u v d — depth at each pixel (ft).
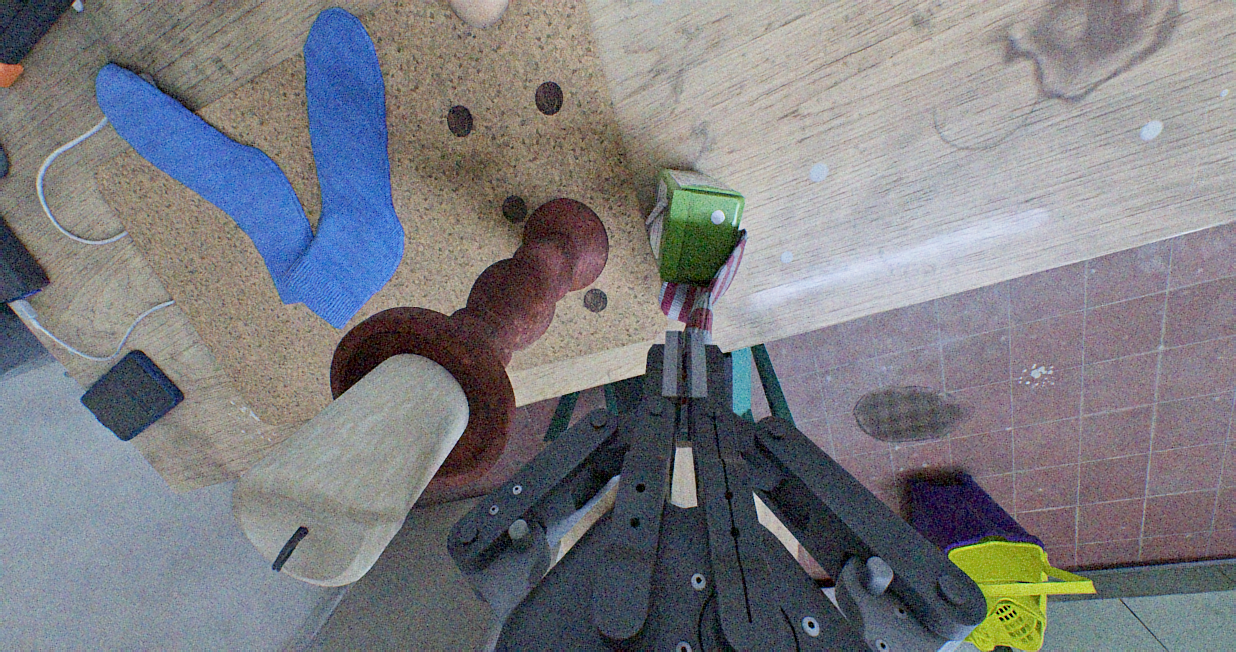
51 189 1.433
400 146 1.151
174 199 1.343
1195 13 0.805
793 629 0.283
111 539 3.313
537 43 0.998
